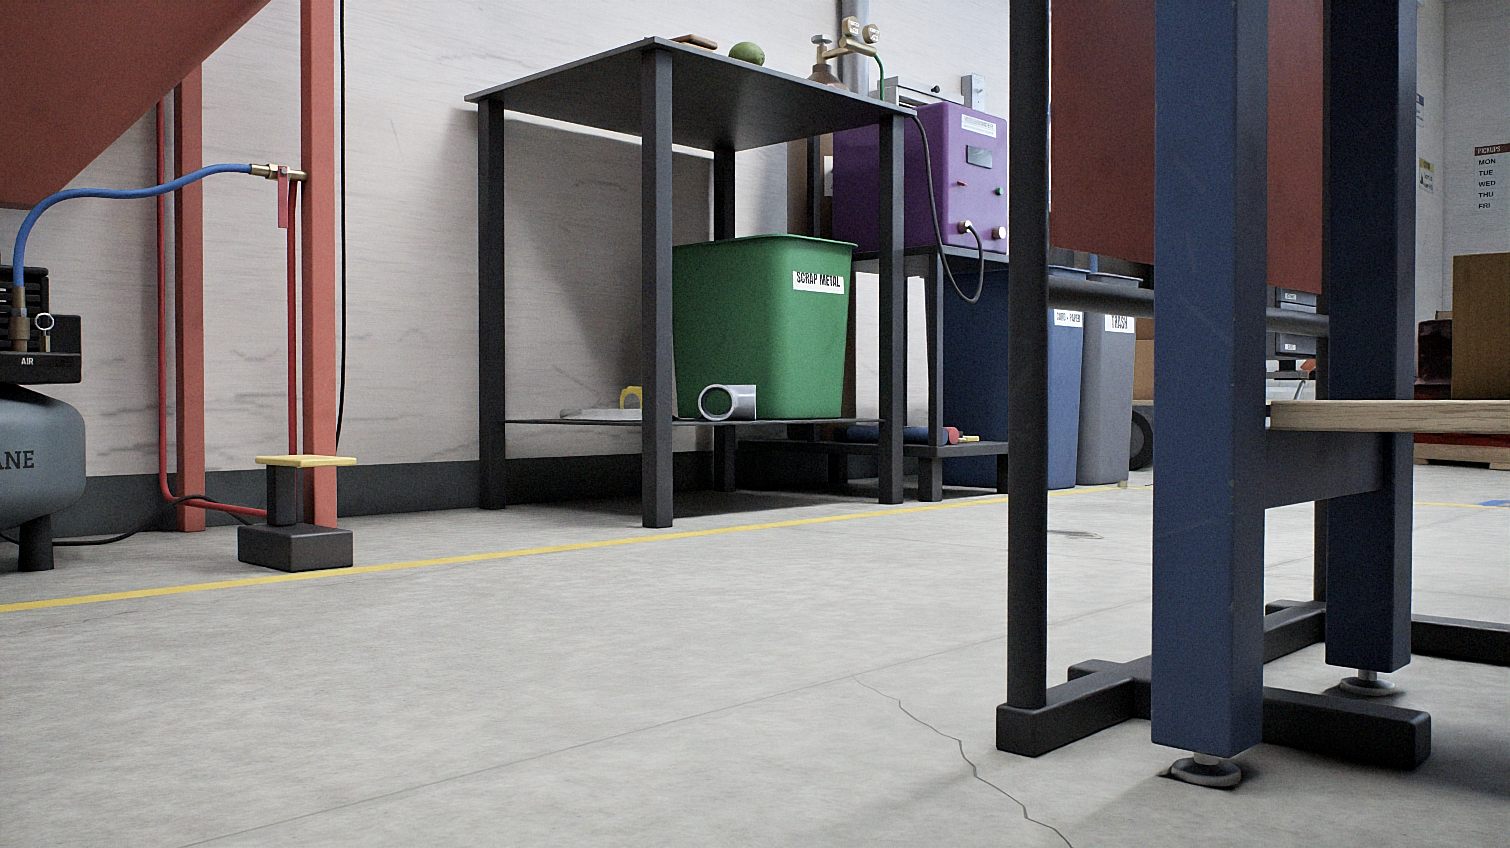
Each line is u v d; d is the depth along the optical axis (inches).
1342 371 36.79
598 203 110.14
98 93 64.82
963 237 108.76
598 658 42.08
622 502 106.03
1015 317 30.57
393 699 36.27
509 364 103.46
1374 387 36.17
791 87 94.61
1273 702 31.41
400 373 96.04
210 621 48.95
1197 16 27.67
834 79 121.43
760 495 113.79
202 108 84.60
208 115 84.91
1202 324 27.71
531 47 104.58
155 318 82.56
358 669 40.30
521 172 104.04
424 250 97.41
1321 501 46.64
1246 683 28.01
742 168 123.48
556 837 24.83
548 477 106.48
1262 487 28.52
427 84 97.36
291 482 67.01
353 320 93.08
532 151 104.83
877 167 111.97
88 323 79.51
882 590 57.10
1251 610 28.16
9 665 40.70
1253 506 28.14
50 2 61.04
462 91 99.71
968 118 109.04
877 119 105.42
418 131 96.85
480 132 98.68
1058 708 31.10
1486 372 32.14
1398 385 35.95
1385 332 35.93
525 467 104.71
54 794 27.38
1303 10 44.18
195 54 67.47
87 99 64.62
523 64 104.01
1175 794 27.50
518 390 104.16
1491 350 32.05
